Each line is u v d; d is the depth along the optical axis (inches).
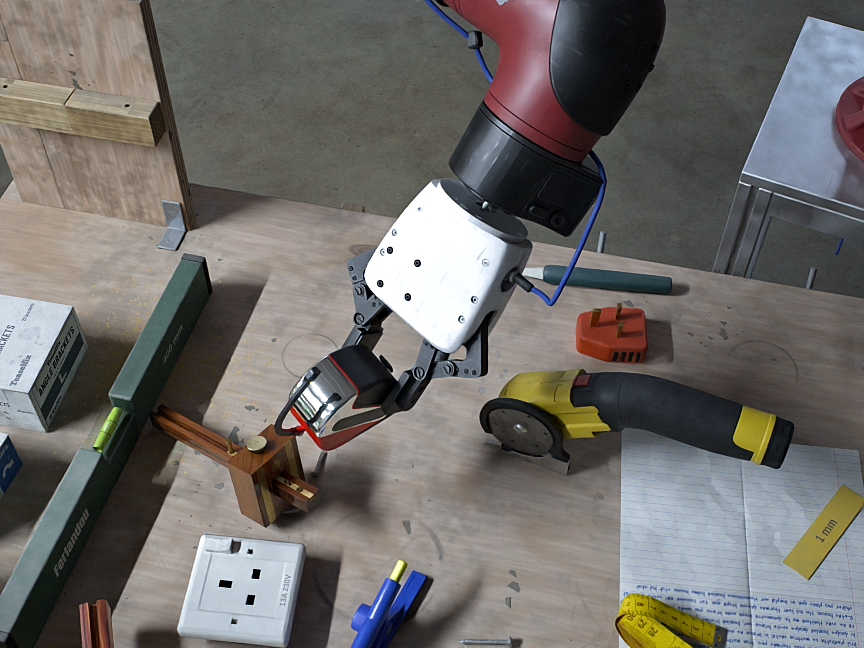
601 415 35.08
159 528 36.72
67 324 39.37
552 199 30.90
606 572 35.84
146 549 36.23
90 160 43.40
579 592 35.40
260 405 39.88
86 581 35.49
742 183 50.75
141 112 39.71
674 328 42.26
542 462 38.03
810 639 34.38
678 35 105.65
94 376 40.63
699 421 33.62
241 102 98.96
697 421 33.64
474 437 39.09
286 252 44.58
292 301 42.97
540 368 41.01
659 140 96.17
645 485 37.86
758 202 51.10
